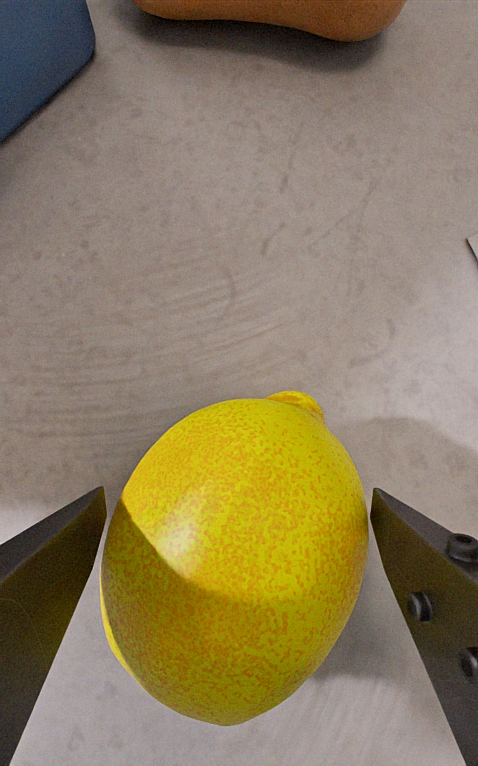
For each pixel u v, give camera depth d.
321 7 0.178
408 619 0.100
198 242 0.189
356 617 0.162
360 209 0.192
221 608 0.096
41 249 0.188
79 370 0.178
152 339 0.181
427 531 0.095
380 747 0.154
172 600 0.097
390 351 0.180
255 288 0.185
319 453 0.114
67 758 0.153
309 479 0.107
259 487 0.102
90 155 0.196
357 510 0.114
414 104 0.202
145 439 0.173
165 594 0.098
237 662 0.096
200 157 0.196
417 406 0.176
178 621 0.096
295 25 0.193
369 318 0.183
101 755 0.154
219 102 0.201
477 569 0.081
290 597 0.098
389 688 0.158
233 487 0.102
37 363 0.179
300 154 0.197
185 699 0.101
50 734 0.155
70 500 0.169
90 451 0.173
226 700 0.100
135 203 0.192
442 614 0.087
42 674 0.092
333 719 0.156
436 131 0.199
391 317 0.183
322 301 0.184
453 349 0.181
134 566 0.105
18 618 0.083
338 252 0.188
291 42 0.208
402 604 0.103
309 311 0.183
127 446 0.173
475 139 0.198
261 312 0.183
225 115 0.200
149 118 0.200
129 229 0.190
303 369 0.179
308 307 0.184
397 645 0.160
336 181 0.194
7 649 0.080
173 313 0.183
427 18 0.210
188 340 0.181
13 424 0.174
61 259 0.187
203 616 0.095
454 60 0.206
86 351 0.180
